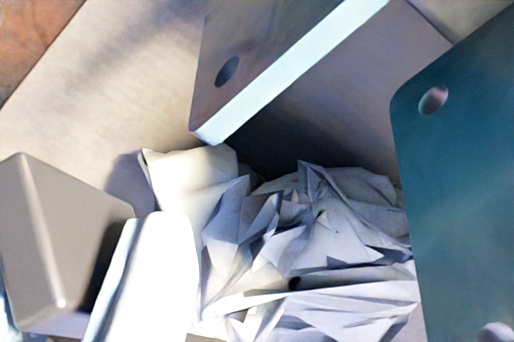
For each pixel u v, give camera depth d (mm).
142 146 450
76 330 115
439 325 190
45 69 410
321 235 377
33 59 409
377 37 384
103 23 385
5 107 432
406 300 421
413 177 231
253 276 370
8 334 110
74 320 111
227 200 374
